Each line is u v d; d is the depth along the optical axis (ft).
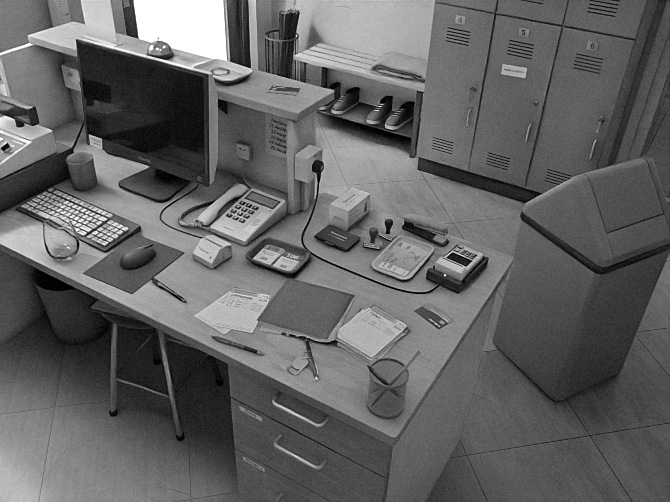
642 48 10.451
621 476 7.070
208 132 6.109
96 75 6.517
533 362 7.987
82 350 8.332
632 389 8.100
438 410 5.697
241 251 6.042
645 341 8.813
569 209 6.823
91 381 7.916
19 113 6.519
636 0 9.060
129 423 7.427
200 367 8.161
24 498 6.625
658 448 7.387
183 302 5.436
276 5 13.934
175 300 5.453
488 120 11.070
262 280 5.706
